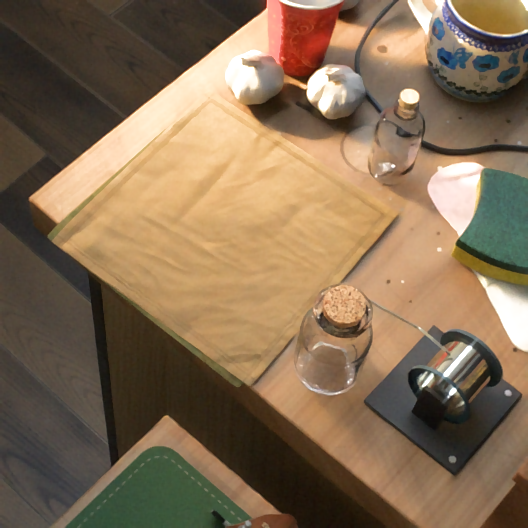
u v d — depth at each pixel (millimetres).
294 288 912
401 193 971
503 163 997
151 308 894
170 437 905
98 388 1849
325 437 851
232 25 2275
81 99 2150
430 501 831
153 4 2290
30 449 1785
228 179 961
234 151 977
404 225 955
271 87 982
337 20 1068
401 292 921
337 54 1046
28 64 2186
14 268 1951
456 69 987
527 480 702
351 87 976
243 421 989
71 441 1798
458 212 958
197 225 936
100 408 1831
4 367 1854
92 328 1904
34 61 2190
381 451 849
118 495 872
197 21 2274
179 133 982
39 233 1991
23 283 1938
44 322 1903
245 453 1041
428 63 1021
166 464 889
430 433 855
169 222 935
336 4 933
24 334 1888
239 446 1040
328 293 799
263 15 1064
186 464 890
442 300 920
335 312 792
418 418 860
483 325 911
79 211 935
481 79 985
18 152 2077
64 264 1963
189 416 1084
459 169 986
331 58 1043
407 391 871
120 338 1075
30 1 2271
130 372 1123
